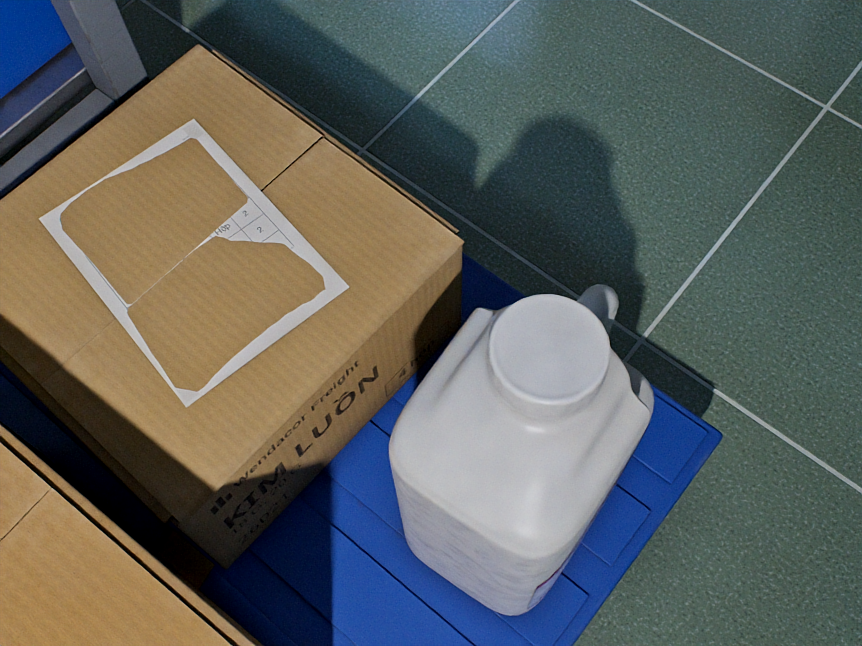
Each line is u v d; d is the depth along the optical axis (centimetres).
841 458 92.5
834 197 106.0
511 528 53.0
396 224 71.7
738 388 96.1
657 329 99.2
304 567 76.3
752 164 108.2
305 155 74.9
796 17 117.9
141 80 89.4
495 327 52.2
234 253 70.9
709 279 101.7
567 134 110.8
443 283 74.3
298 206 72.7
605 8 119.4
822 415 94.6
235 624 66.8
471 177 108.4
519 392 50.4
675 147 109.6
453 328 84.0
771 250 103.1
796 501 90.8
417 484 55.1
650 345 98.6
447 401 54.9
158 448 64.2
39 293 69.9
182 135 75.9
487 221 105.7
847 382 96.1
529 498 52.9
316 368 66.6
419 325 76.1
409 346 77.4
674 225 104.9
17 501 52.5
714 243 103.7
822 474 91.9
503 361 51.3
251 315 68.5
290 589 75.9
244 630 69.8
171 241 71.5
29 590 50.4
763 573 87.8
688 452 79.7
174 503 62.5
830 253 102.8
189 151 75.2
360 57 116.8
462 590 74.3
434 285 72.9
